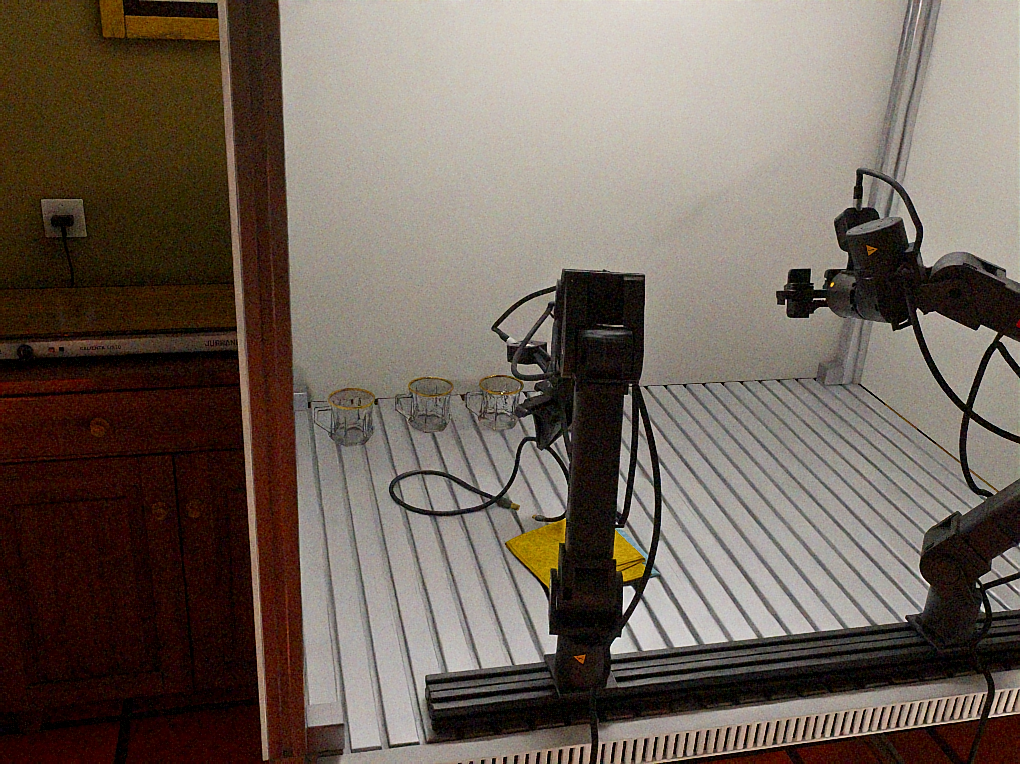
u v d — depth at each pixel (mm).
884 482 1699
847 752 2280
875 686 1231
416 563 1431
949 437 1810
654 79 1762
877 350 2014
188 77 2161
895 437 1859
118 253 2275
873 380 2032
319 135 1673
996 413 1689
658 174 1835
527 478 1646
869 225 1153
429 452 1709
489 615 1313
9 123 2115
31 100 2107
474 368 1911
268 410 915
